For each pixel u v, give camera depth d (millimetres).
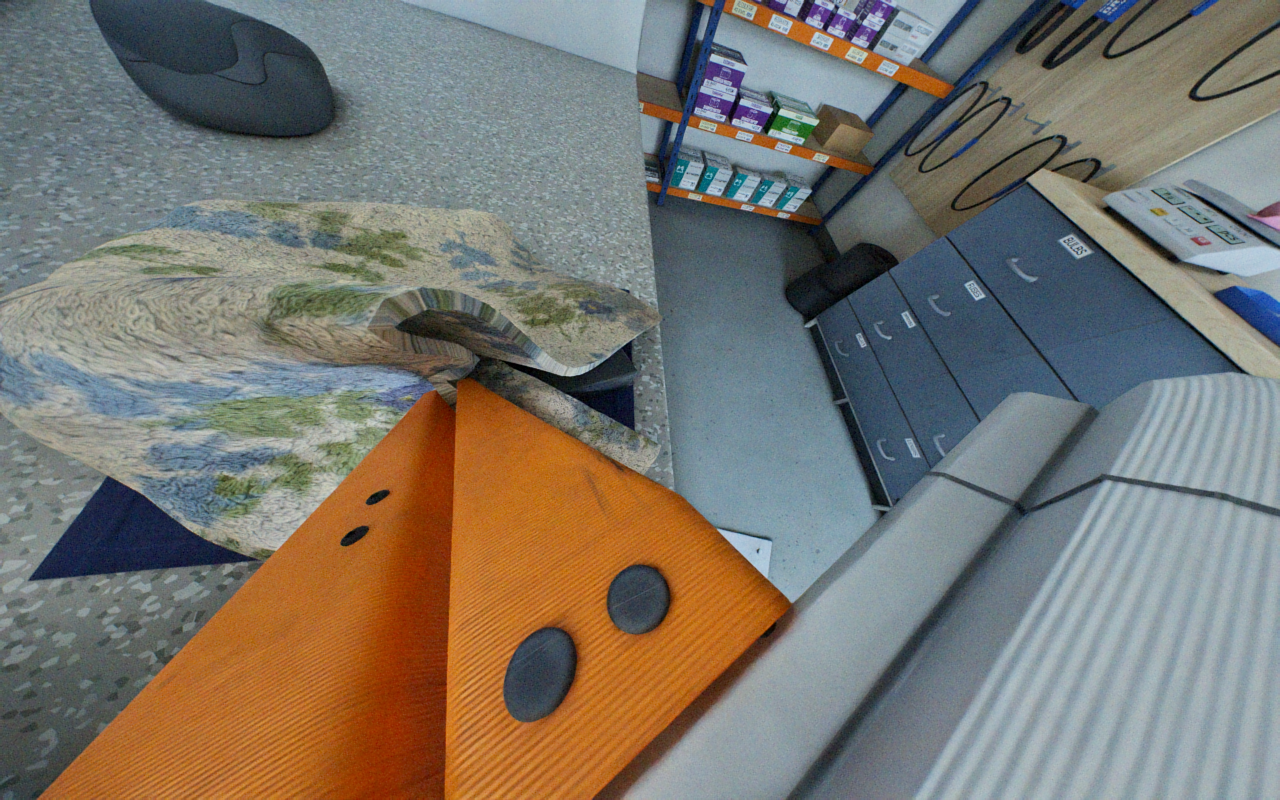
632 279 168
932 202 1310
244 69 134
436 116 193
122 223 114
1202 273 617
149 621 72
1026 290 752
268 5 205
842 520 1086
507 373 88
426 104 197
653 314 135
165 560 77
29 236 104
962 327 877
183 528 80
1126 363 607
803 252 1896
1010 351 775
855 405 1214
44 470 79
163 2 121
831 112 1451
